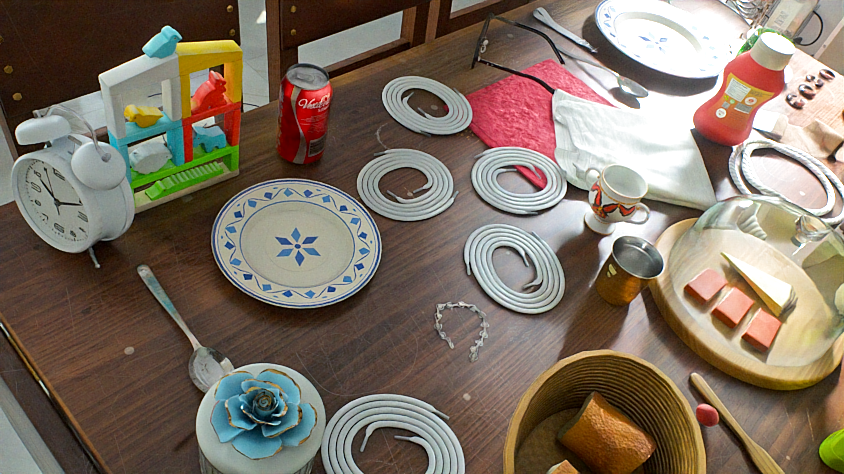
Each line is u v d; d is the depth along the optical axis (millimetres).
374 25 2501
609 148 1018
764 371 796
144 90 2015
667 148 1046
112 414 620
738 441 747
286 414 559
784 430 770
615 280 808
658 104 1152
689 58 1267
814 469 745
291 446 556
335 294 737
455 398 707
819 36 1518
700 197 987
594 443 646
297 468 550
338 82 1004
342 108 968
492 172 941
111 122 669
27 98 887
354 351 717
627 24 1301
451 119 992
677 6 1408
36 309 671
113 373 646
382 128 959
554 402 697
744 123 1068
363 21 1201
